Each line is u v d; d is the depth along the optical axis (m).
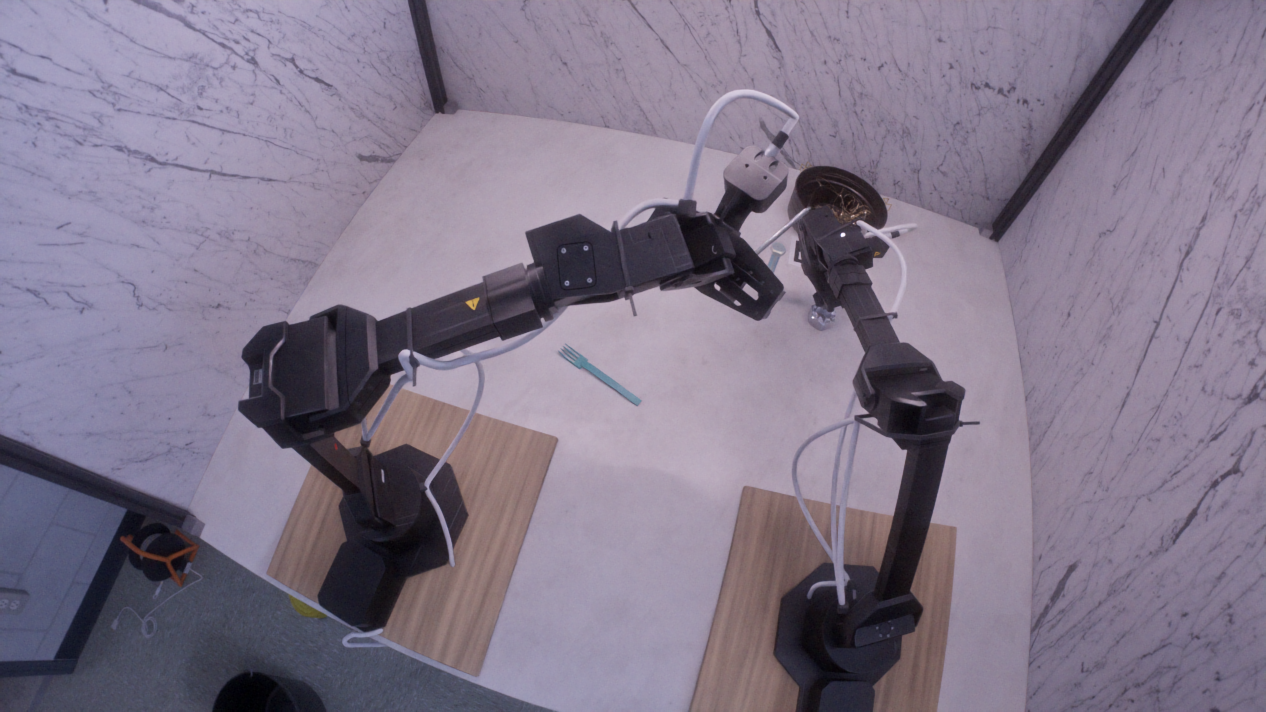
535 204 1.071
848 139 1.044
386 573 0.636
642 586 0.700
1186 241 0.493
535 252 0.380
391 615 0.643
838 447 0.647
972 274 1.024
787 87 0.985
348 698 1.246
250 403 0.336
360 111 0.958
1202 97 0.463
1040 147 0.861
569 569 0.710
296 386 0.354
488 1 0.965
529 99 1.189
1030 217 0.943
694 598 0.692
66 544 1.122
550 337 0.907
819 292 0.774
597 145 1.177
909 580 0.508
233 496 0.722
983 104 0.843
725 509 0.762
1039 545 0.694
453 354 0.884
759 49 0.929
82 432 0.484
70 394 0.461
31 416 0.409
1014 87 0.783
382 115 1.038
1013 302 0.977
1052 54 0.694
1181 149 0.505
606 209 1.067
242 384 0.816
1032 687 0.575
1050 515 0.691
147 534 1.283
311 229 0.925
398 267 0.981
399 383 0.409
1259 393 0.357
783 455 0.808
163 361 0.620
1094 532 0.574
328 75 0.823
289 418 0.342
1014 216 1.003
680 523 0.750
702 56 0.980
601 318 0.930
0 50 0.293
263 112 0.700
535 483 0.762
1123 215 0.634
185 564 1.344
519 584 0.695
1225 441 0.390
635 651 0.650
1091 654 0.492
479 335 0.381
